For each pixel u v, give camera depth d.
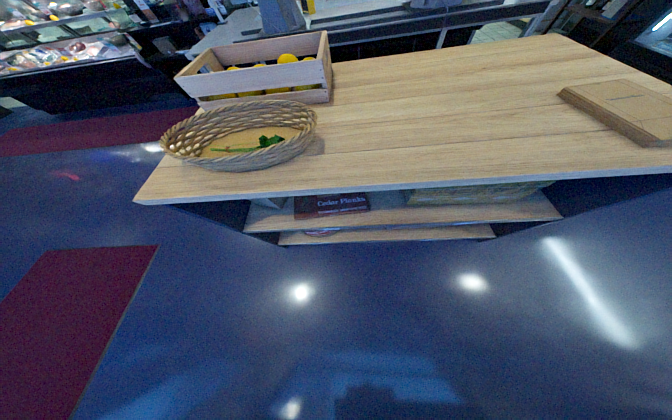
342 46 1.971
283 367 0.852
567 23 2.369
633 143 0.333
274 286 1.056
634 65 1.411
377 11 0.990
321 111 0.514
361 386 0.787
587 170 0.314
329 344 0.879
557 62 0.511
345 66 0.661
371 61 0.658
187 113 2.359
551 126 0.380
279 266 1.118
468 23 0.886
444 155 0.370
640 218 1.028
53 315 1.108
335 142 0.433
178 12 1.756
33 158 2.196
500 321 0.852
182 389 0.851
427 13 0.876
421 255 1.056
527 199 0.662
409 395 0.755
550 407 0.695
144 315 1.052
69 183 1.835
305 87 0.510
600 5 1.884
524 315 0.854
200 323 0.995
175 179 0.427
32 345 1.028
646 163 0.308
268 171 0.405
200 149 0.467
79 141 2.283
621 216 1.046
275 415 0.769
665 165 0.302
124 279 1.184
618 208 1.072
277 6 0.831
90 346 0.990
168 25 1.824
